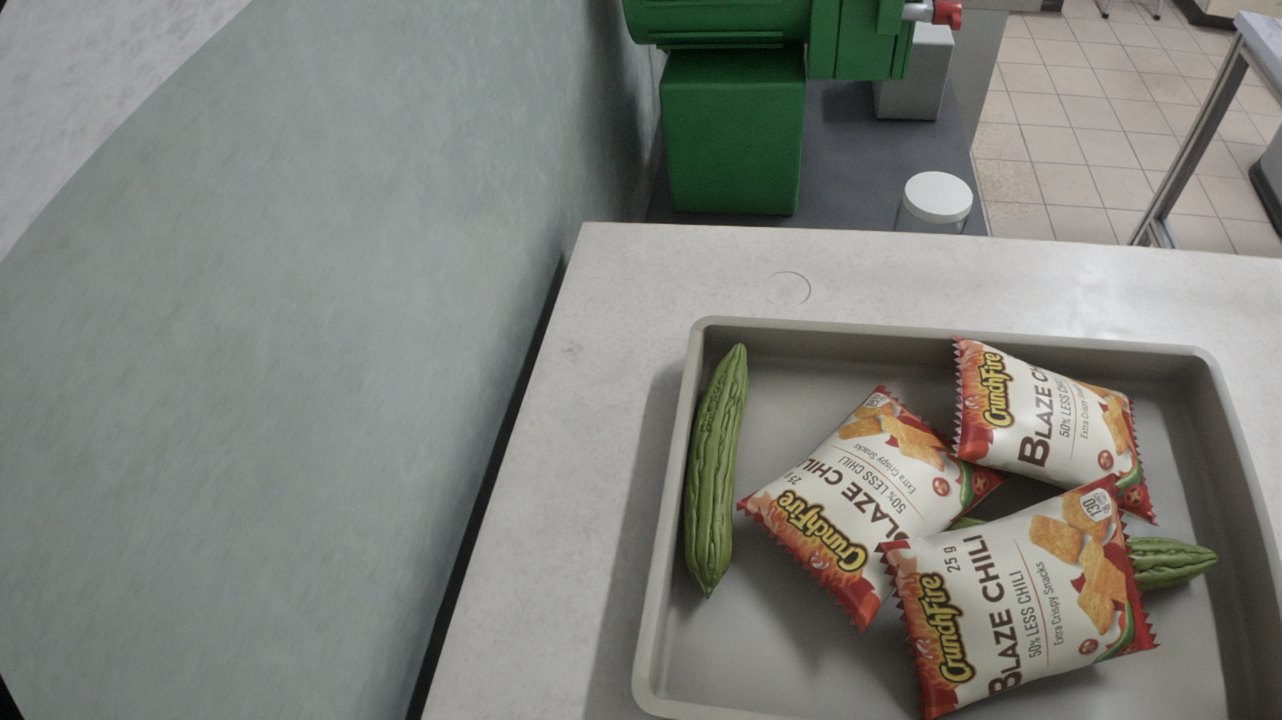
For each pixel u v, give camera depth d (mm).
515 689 405
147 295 229
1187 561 365
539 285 640
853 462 418
